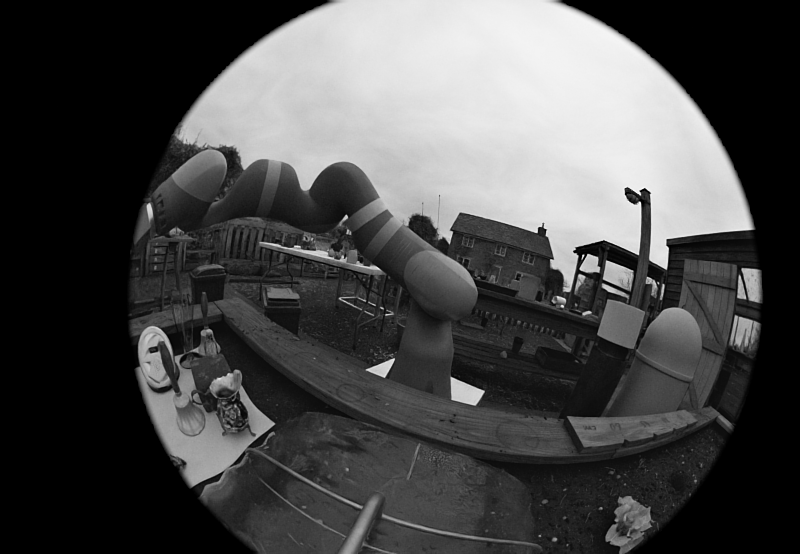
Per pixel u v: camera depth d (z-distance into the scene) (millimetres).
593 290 2978
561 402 1534
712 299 707
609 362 723
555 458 252
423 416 327
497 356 1722
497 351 1849
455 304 492
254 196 238
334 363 403
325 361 397
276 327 441
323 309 2425
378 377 411
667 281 1662
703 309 843
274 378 343
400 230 490
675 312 546
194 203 117
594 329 1344
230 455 104
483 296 1453
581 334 1367
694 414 237
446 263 496
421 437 280
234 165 2362
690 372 381
